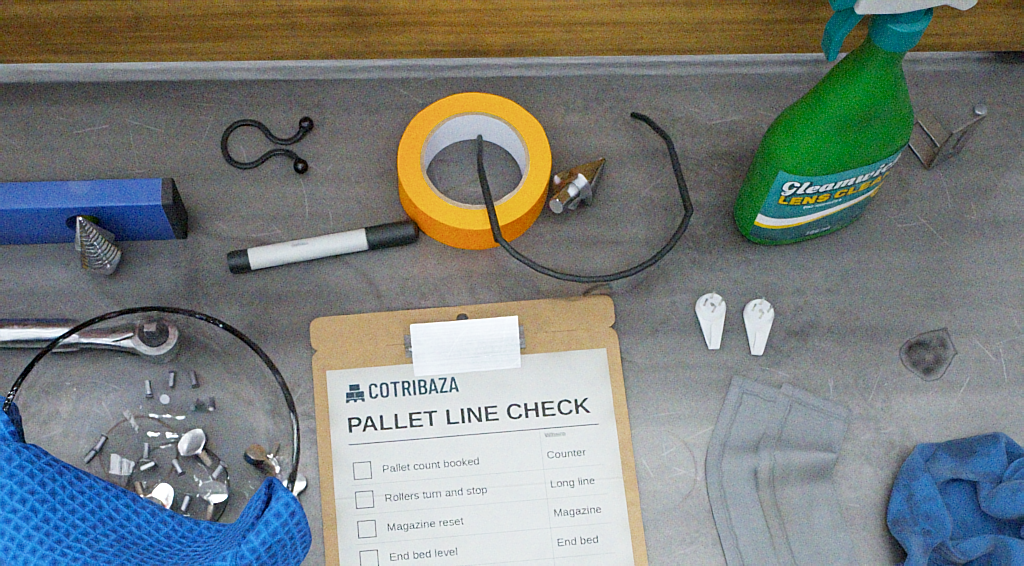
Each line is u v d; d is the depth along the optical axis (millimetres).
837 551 860
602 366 892
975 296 913
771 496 869
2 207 866
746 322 902
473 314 902
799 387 894
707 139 943
